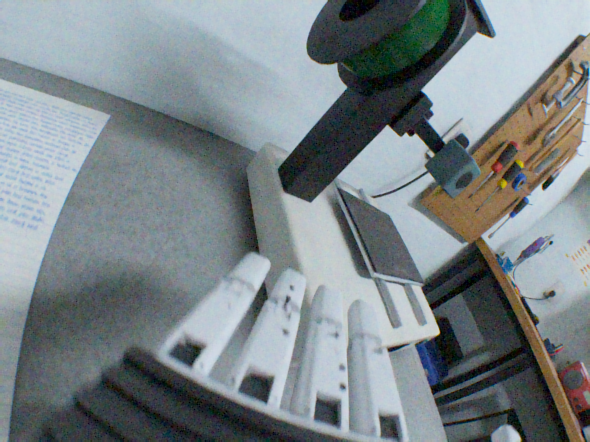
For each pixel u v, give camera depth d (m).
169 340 0.060
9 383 0.081
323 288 0.127
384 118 0.228
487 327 1.249
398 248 0.337
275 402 0.055
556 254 0.999
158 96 0.331
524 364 0.665
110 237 0.191
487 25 0.150
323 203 0.322
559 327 0.877
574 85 0.359
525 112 0.440
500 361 1.057
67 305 0.137
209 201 0.295
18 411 0.077
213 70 0.323
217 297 0.088
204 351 0.062
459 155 0.247
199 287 0.218
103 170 0.224
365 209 0.347
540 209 0.981
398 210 0.673
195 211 0.272
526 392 0.899
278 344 0.077
